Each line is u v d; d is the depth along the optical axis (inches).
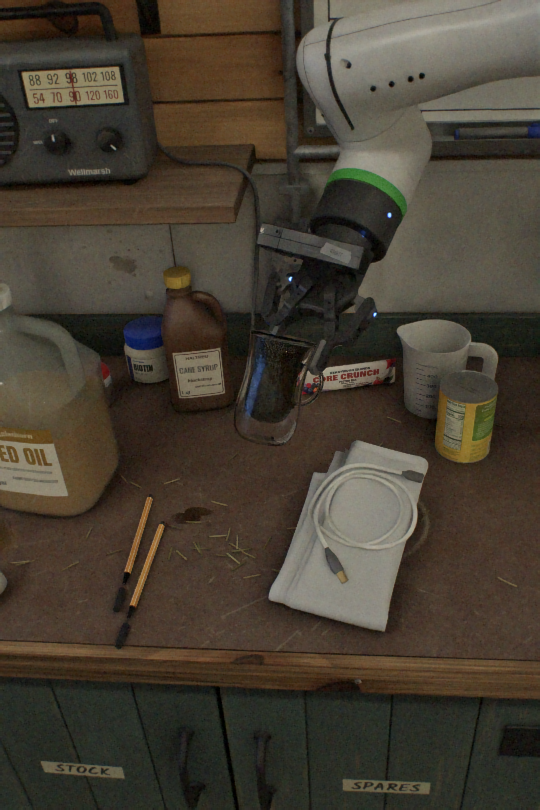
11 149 37.38
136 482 41.45
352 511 35.78
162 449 43.63
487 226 45.14
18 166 37.99
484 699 33.57
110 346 51.57
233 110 42.55
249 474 41.53
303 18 38.89
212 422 45.46
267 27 39.89
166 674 32.75
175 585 35.49
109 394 46.89
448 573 35.26
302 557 34.95
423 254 46.51
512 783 37.46
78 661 32.73
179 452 43.34
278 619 33.64
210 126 43.17
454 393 39.83
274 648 32.43
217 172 39.84
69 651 32.79
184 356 43.80
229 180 38.78
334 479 38.26
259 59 40.86
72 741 38.56
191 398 45.58
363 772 37.91
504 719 34.34
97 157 37.69
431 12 30.25
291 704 34.94
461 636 32.44
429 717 34.69
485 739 35.38
